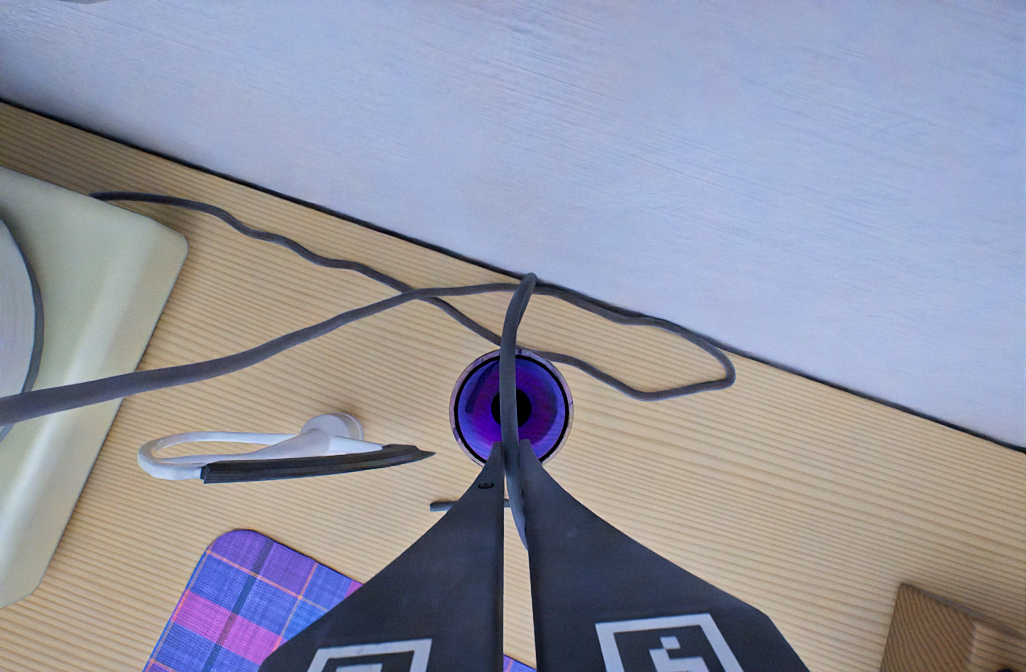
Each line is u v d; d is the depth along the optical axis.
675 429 0.363
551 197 0.224
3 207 0.320
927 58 0.098
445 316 0.373
